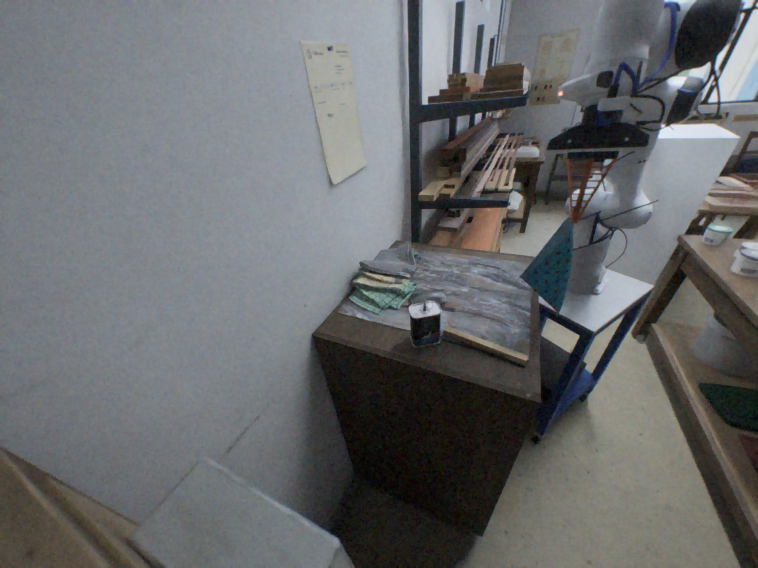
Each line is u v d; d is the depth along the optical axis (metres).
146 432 0.425
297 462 0.830
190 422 0.489
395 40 0.923
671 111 0.722
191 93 0.399
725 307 1.227
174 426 0.464
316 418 0.887
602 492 1.224
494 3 2.442
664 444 1.362
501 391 0.580
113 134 0.331
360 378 0.790
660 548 1.066
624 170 0.878
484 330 0.724
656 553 1.056
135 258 0.373
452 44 1.517
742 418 1.265
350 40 0.708
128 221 0.359
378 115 0.908
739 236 2.276
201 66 0.405
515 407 0.589
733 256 1.352
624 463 1.309
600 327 0.964
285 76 0.544
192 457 0.505
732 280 1.202
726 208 2.089
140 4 0.333
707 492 1.195
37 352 0.306
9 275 0.279
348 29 0.693
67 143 0.299
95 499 0.380
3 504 0.199
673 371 1.525
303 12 0.557
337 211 0.790
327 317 0.826
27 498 0.201
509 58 3.823
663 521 1.129
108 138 0.328
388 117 0.975
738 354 1.395
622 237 1.854
